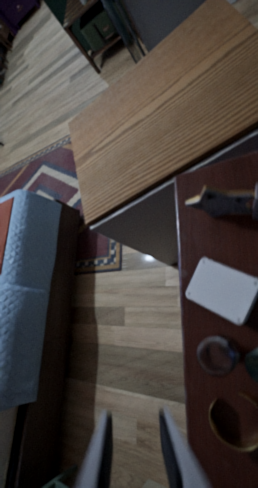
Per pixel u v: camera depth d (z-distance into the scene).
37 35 4.054
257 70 0.650
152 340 1.390
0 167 3.315
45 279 1.536
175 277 1.426
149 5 1.163
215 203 0.337
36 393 1.329
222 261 0.363
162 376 1.299
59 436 1.545
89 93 2.581
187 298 0.376
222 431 0.295
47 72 3.379
